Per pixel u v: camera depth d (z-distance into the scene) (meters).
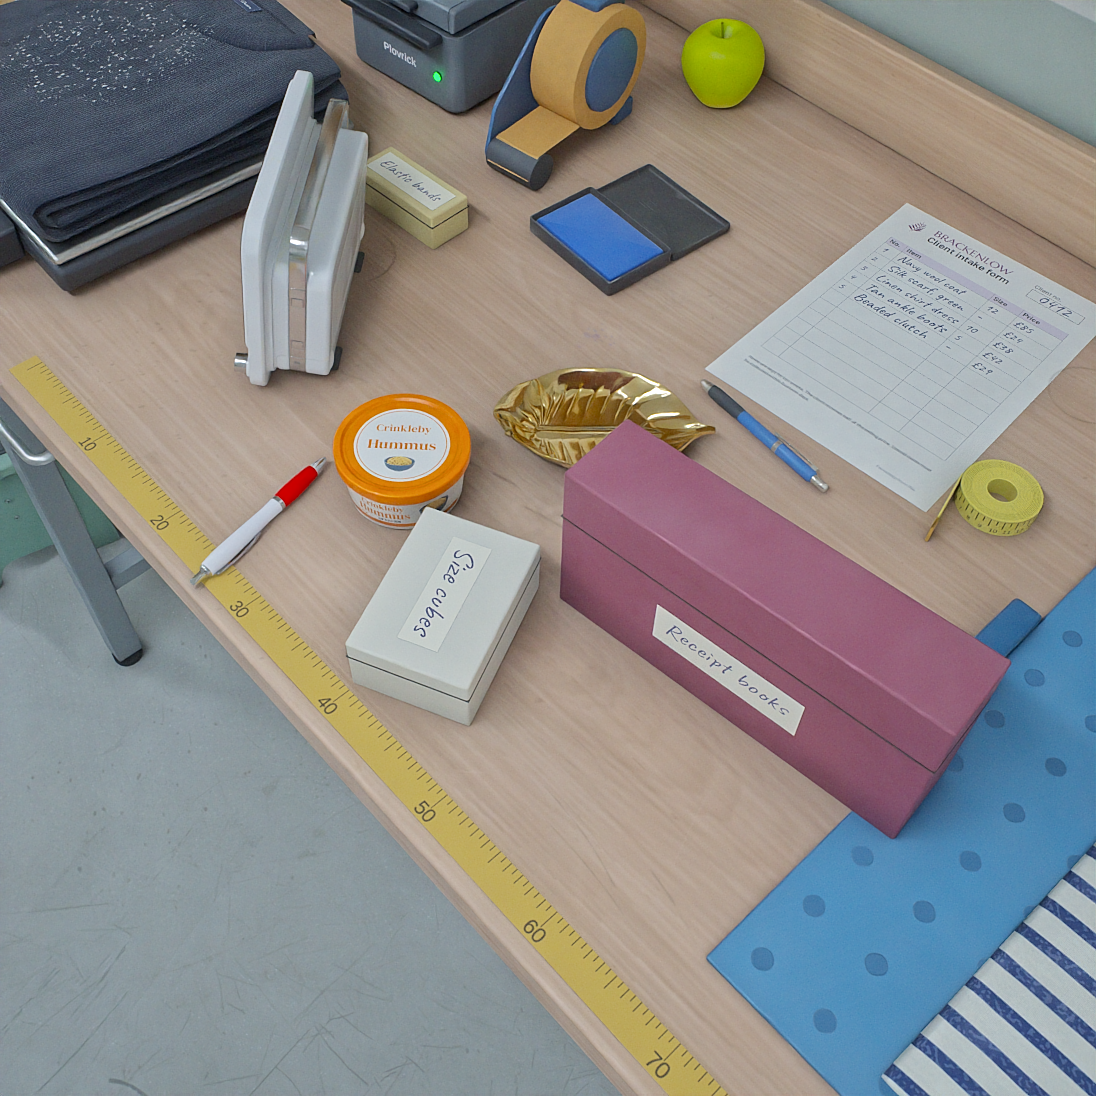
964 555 0.867
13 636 1.850
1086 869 0.722
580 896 0.712
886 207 1.097
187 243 1.044
